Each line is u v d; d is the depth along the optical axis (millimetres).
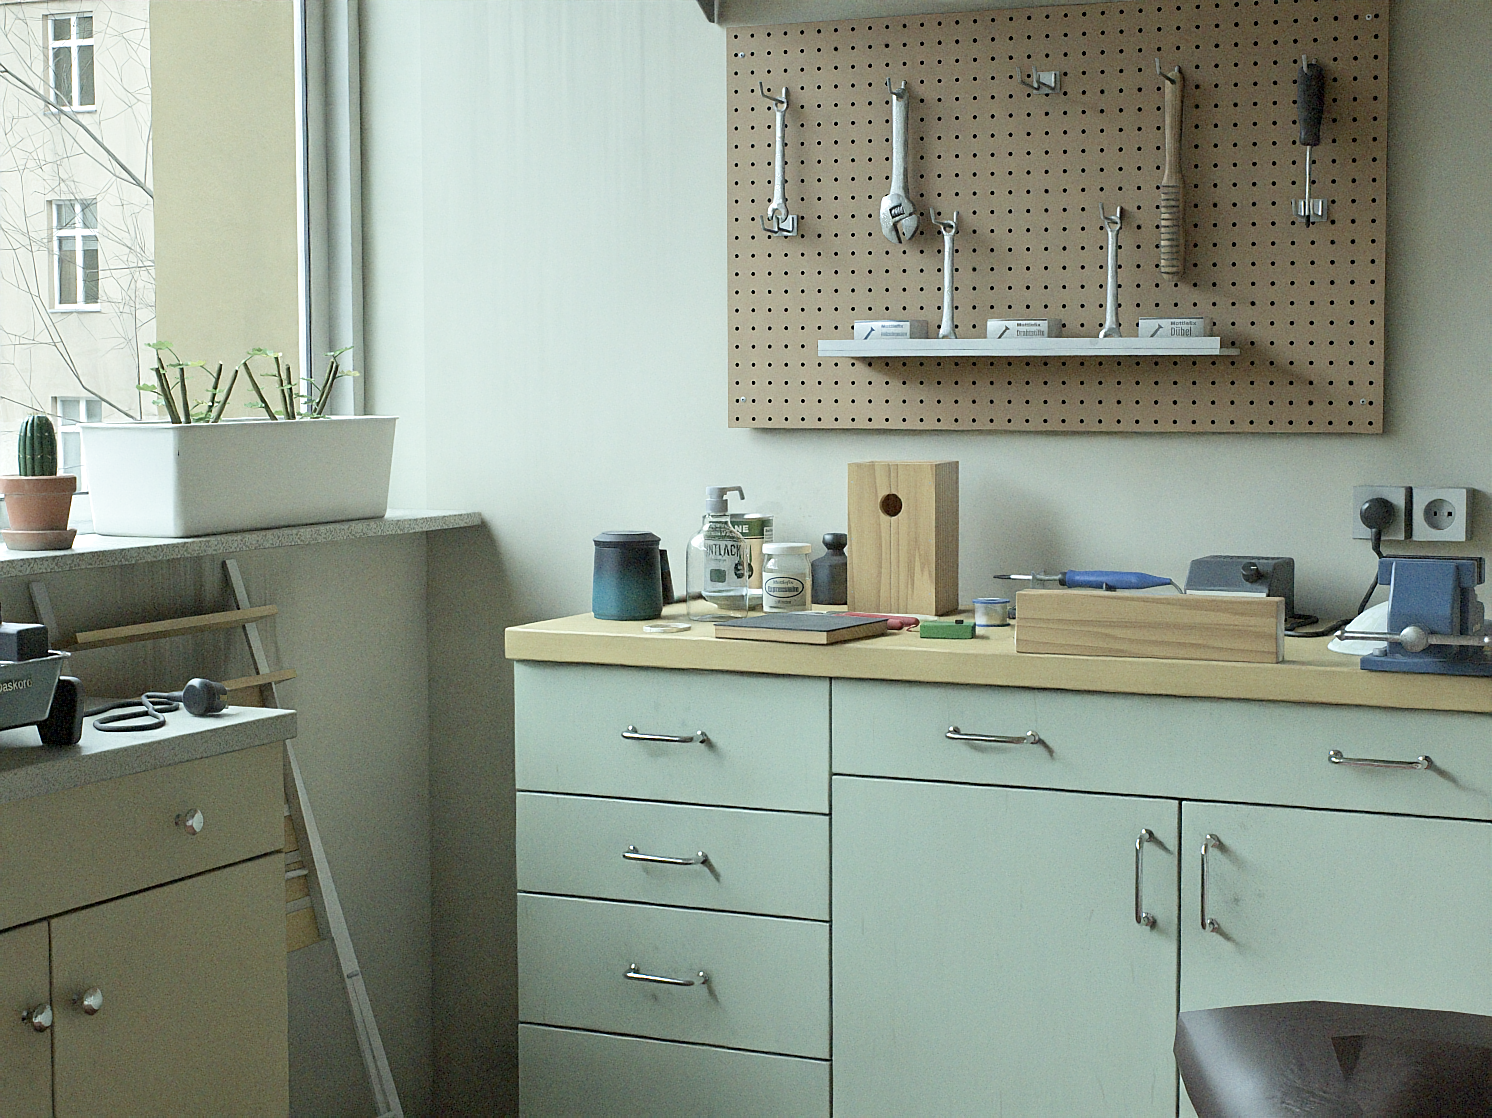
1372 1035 900
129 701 2957
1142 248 3363
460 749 3900
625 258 3721
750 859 3135
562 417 3784
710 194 3655
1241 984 2879
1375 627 2909
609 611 3325
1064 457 3454
